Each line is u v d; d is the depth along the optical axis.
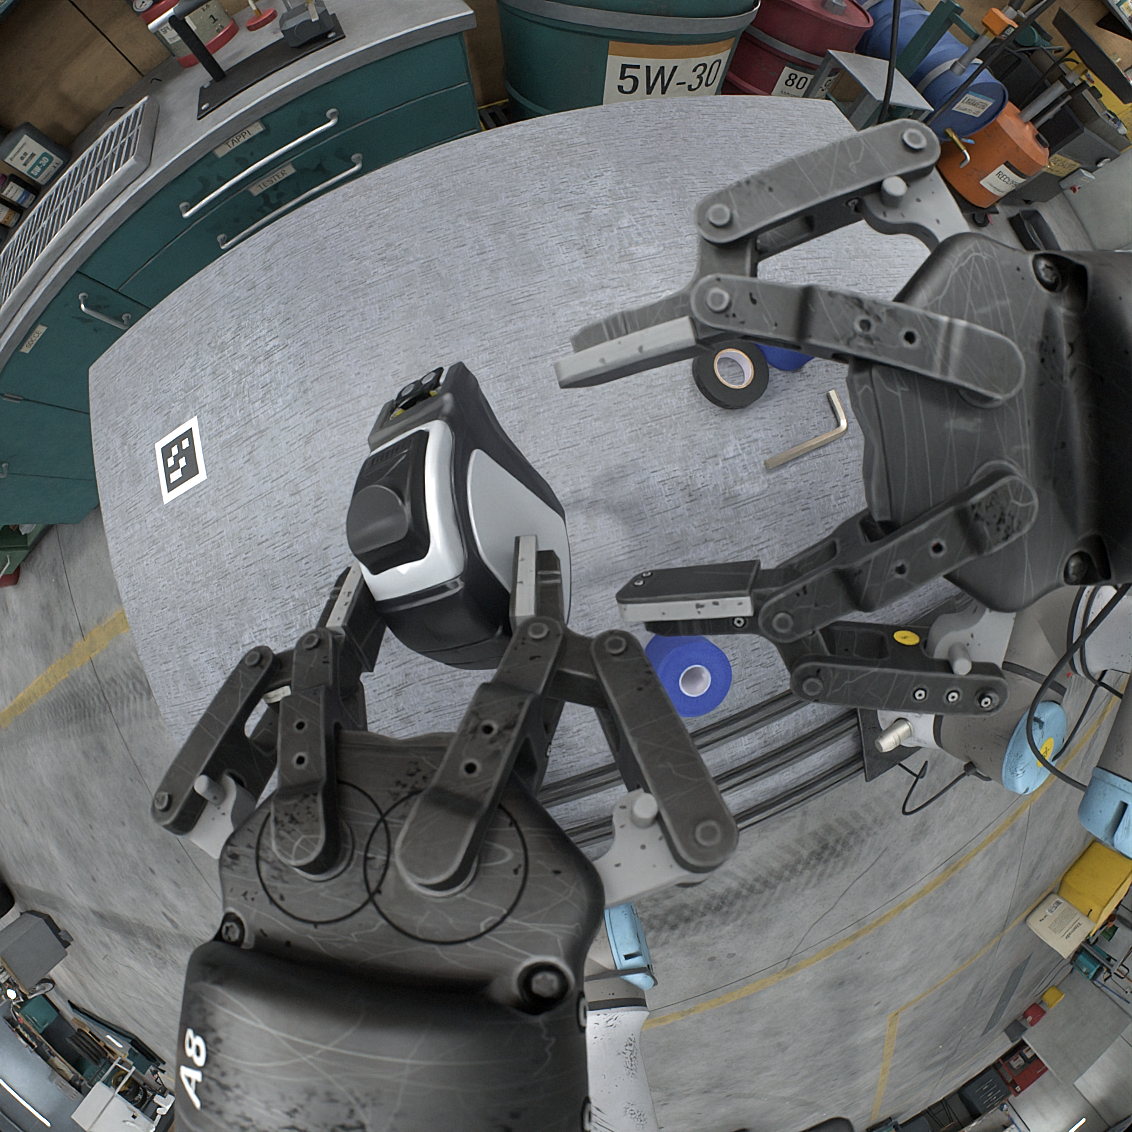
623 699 0.095
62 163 0.320
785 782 0.469
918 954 1.456
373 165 0.647
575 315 0.436
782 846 1.373
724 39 0.476
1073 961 1.516
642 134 0.419
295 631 0.454
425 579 0.124
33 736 1.341
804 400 0.442
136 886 1.396
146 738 1.335
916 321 0.060
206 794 0.079
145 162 0.341
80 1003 1.615
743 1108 1.562
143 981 1.476
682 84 0.598
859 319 0.066
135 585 0.449
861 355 0.068
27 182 0.281
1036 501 0.055
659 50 0.497
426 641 0.136
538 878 0.068
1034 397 0.055
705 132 0.418
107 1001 1.550
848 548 0.091
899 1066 1.607
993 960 1.516
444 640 0.134
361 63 0.382
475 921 0.062
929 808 1.379
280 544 0.448
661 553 0.451
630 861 0.075
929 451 0.071
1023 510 0.058
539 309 0.435
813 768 0.469
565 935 0.060
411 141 0.625
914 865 1.400
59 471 0.853
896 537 0.077
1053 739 0.232
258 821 0.074
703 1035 1.457
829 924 1.410
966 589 0.076
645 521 0.449
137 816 1.362
